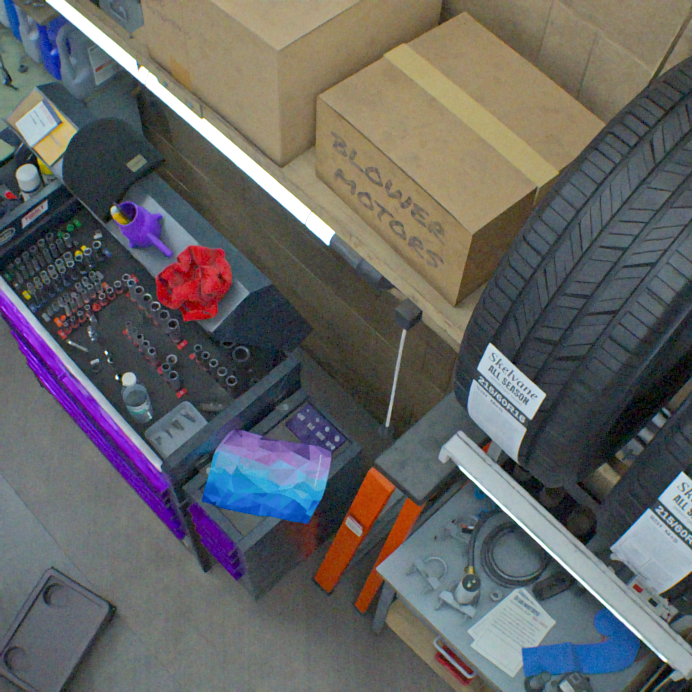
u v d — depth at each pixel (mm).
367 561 3409
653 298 1005
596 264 1031
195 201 3613
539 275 1070
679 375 1497
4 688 3133
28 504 3447
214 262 2117
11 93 3104
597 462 1338
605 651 2432
